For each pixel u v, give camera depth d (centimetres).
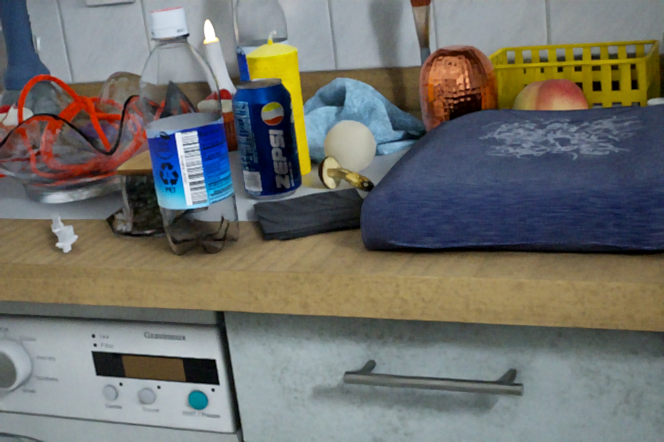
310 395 98.3
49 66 167.6
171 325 103.4
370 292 87.6
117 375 107.7
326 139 116.6
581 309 81.2
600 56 131.9
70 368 109.8
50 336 109.4
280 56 114.8
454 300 85.0
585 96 121.7
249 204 111.0
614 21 133.4
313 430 99.5
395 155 123.5
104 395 108.7
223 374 102.8
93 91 164.5
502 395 90.8
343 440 98.6
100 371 108.3
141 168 101.7
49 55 166.9
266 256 94.6
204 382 103.8
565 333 86.8
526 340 88.3
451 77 116.8
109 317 105.8
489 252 88.9
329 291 89.0
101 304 98.7
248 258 94.7
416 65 145.0
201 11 154.5
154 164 95.5
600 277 80.8
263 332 98.0
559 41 136.7
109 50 162.5
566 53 133.4
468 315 84.9
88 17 162.0
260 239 99.5
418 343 92.3
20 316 110.5
